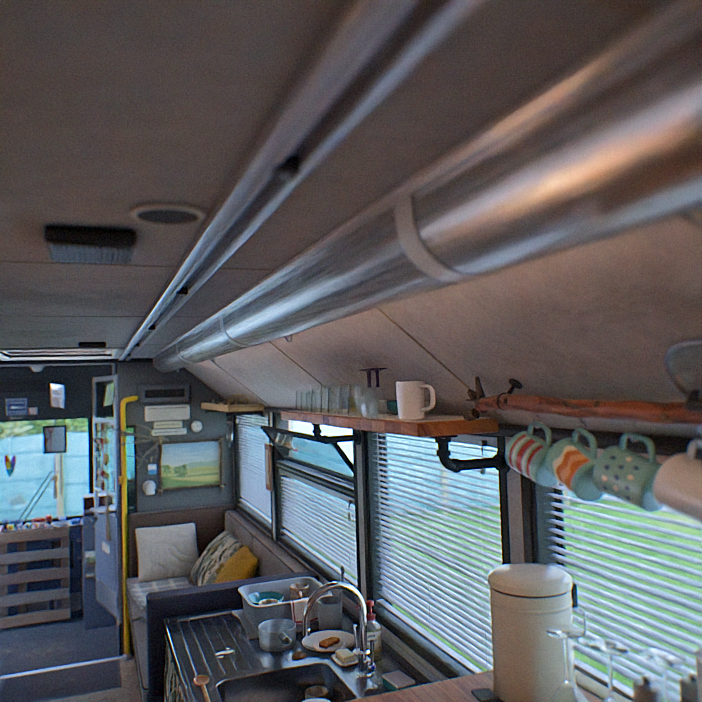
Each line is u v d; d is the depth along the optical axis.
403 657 2.251
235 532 4.469
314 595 2.136
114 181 0.783
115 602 4.793
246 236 1.017
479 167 0.699
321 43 0.477
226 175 0.775
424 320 1.438
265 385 3.407
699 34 0.444
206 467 4.939
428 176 0.775
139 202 0.873
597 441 1.349
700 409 0.916
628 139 0.515
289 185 0.760
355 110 0.560
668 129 0.483
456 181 0.744
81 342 3.161
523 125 0.626
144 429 4.809
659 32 0.467
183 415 4.910
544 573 1.348
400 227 0.880
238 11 0.439
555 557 1.540
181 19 0.446
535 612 1.299
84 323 2.342
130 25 0.452
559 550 1.526
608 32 0.482
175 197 0.856
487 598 1.826
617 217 0.599
